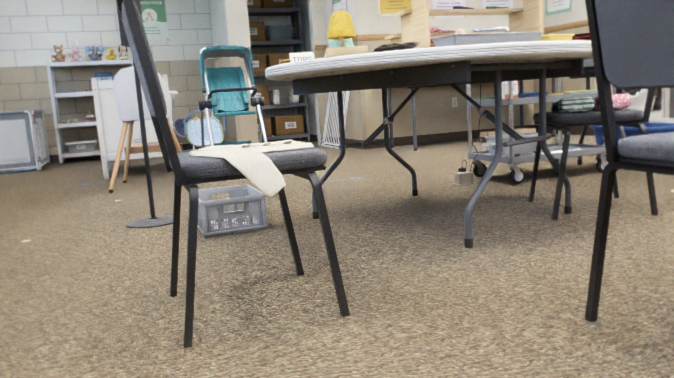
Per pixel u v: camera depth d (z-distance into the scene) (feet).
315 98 24.328
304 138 28.147
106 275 7.053
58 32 23.979
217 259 7.457
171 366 4.453
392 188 12.157
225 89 14.971
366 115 21.275
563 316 4.920
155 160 22.449
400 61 6.499
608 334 4.515
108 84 16.862
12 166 20.847
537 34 6.811
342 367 4.255
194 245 4.694
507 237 7.614
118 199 13.096
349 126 22.474
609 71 4.244
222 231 8.756
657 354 4.137
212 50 15.872
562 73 8.611
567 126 8.343
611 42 4.150
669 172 4.091
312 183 5.006
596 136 13.922
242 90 15.128
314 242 8.014
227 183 14.576
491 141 12.453
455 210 9.530
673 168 4.062
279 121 26.420
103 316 5.641
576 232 7.639
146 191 14.087
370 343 4.635
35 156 21.039
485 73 9.630
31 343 5.082
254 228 8.921
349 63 6.741
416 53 6.442
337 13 7.705
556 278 5.890
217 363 4.454
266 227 9.171
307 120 26.728
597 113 8.257
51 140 24.374
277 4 25.745
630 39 3.987
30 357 4.787
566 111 8.347
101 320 5.536
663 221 7.919
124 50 24.472
